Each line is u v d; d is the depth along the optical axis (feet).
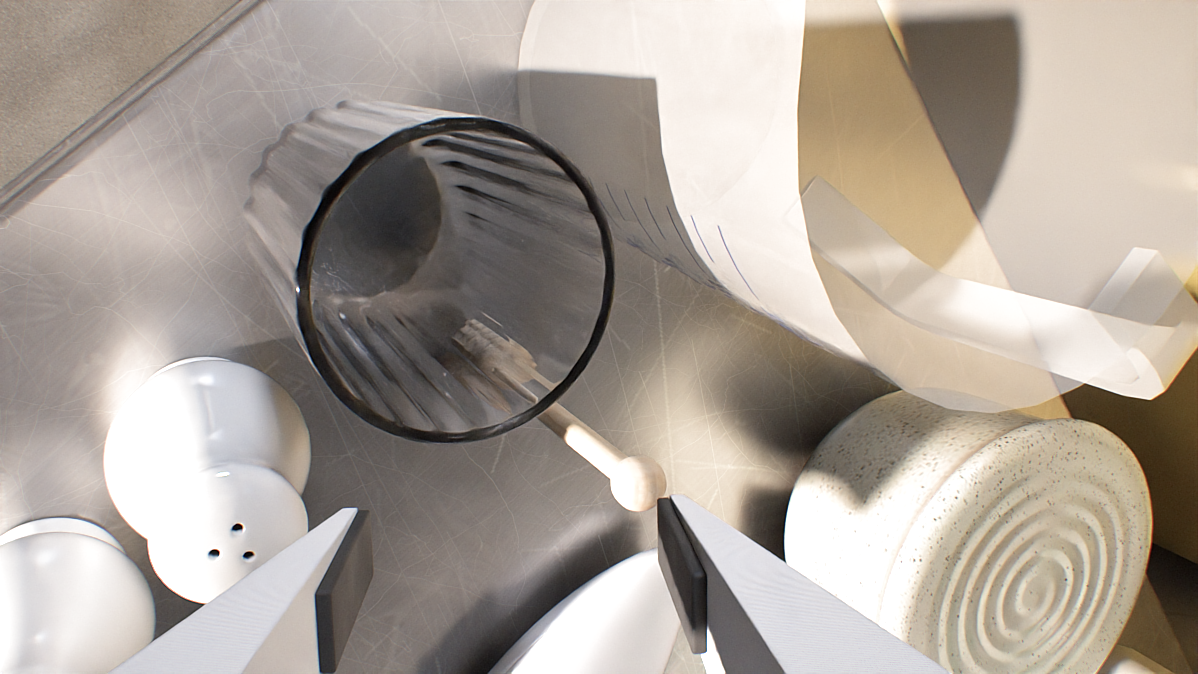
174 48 3.323
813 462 1.155
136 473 0.744
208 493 0.667
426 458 1.012
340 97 0.882
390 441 0.990
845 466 1.104
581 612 1.063
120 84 3.282
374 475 0.992
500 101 0.947
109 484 0.776
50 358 0.836
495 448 1.043
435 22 0.901
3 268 0.804
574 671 1.054
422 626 1.062
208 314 0.882
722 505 1.199
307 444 0.827
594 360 1.068
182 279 0.865
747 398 1.172
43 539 0.789
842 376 1.228
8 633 0.716
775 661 0.293
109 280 0.840
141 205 0.836
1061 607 1.082
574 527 1.114
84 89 3.241
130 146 0.820
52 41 3.168
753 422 1.186
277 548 0.695
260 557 0.689
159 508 0.666
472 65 0.926
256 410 0.778
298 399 0.938
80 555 0.784
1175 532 1.970
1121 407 1.790
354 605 0.444
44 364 0.835
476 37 0.921
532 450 1.064
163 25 3.291
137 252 0.844
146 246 0.846
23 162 3.220
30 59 3.155
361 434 0.975
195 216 0.856
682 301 1.097
